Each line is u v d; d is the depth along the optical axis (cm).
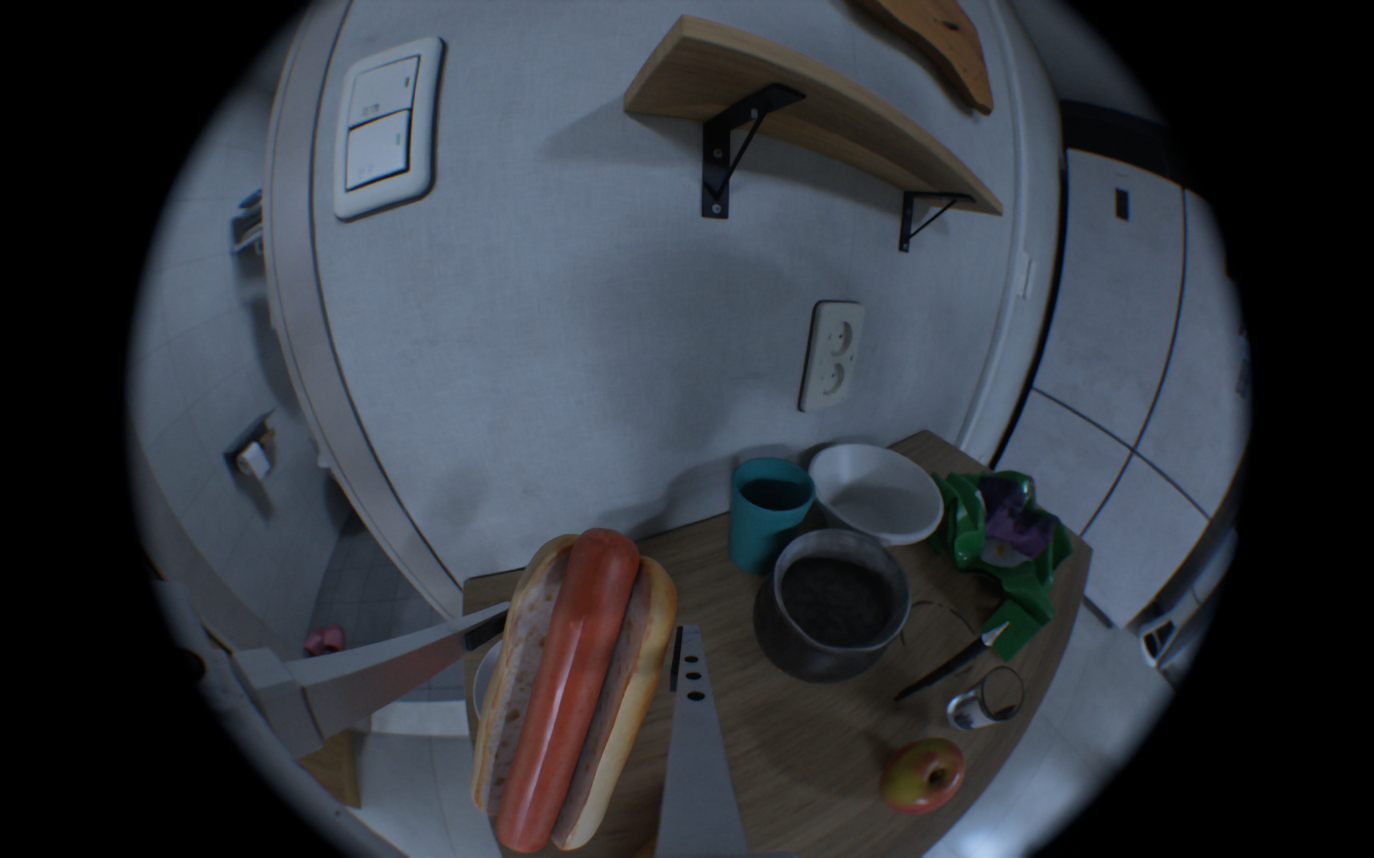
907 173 20.6
